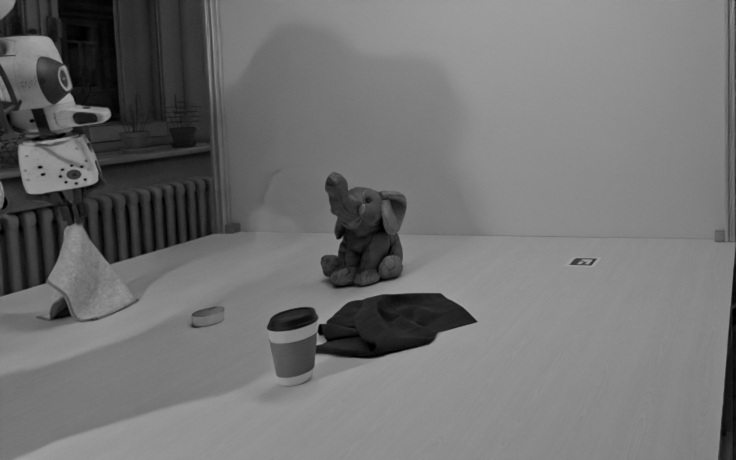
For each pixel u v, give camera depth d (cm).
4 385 92.4
